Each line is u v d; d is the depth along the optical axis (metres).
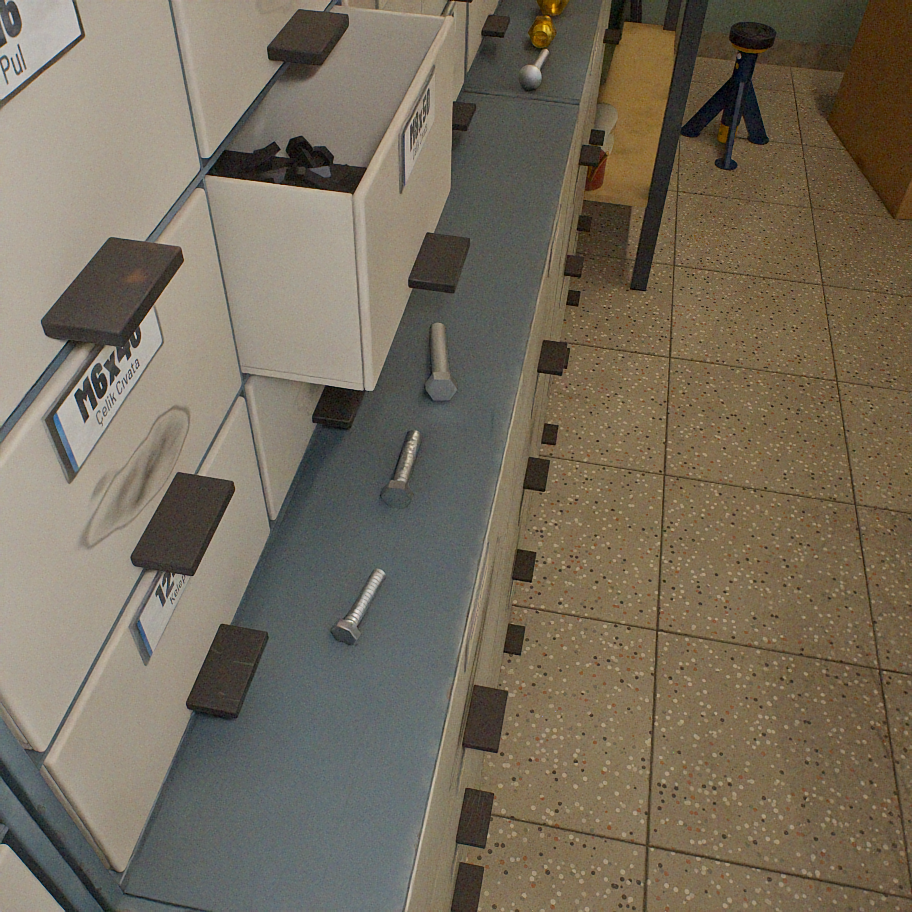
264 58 0.385
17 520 0.259
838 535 1.547
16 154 0.233
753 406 1.764
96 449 0.297
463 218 0.746
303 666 0.456
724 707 1.317
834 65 2.831
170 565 0.331
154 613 0.358
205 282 0.361
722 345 1.890
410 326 0.646
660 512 1.570
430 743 0.430
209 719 0.435
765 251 2.137
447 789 0.522
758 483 1.624
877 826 1.204
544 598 1.439
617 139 2.033
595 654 1.371
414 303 0.665
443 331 0.628
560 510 1.566
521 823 1.192
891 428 1.733
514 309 0.664
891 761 1.268
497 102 0.893
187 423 0.365
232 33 0.349
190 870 0.387
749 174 2.384
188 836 0.397
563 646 1.379
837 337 1.921
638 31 2.459
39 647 0.281
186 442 0.367
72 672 0.304
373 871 0.389
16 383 0.248
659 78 2.259
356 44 0.489
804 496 1.608
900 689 1.346
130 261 0.274
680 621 1.417
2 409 0.244
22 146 0.235
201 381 0.372
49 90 0.242
